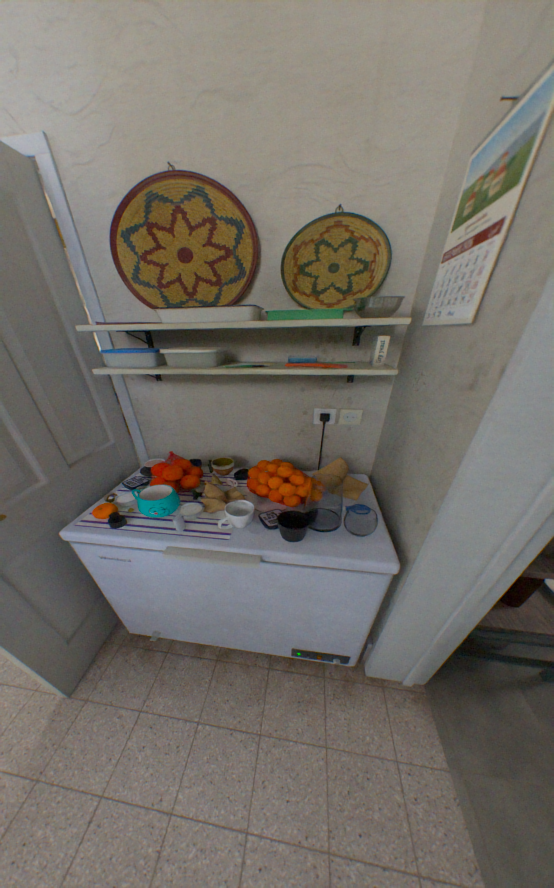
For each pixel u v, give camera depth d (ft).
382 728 3.063
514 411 1.410
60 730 3.095
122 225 2.751
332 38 1.982
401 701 3.282
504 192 1.475
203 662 3.708
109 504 2.946
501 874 2.233
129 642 3.965
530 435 1.468
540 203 1.244
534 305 1.236
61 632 3.244
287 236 2.651
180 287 3.004
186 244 2.787
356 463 3.994
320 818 2.505
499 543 1.929
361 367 2.670
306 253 2.681
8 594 2.572
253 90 2.172
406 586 2.438
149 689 3.437
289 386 3.489
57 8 2.085
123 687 3.461
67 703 3.321
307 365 2.748
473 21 1.863
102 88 2.283
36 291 2.705
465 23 1.871
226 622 3.342
